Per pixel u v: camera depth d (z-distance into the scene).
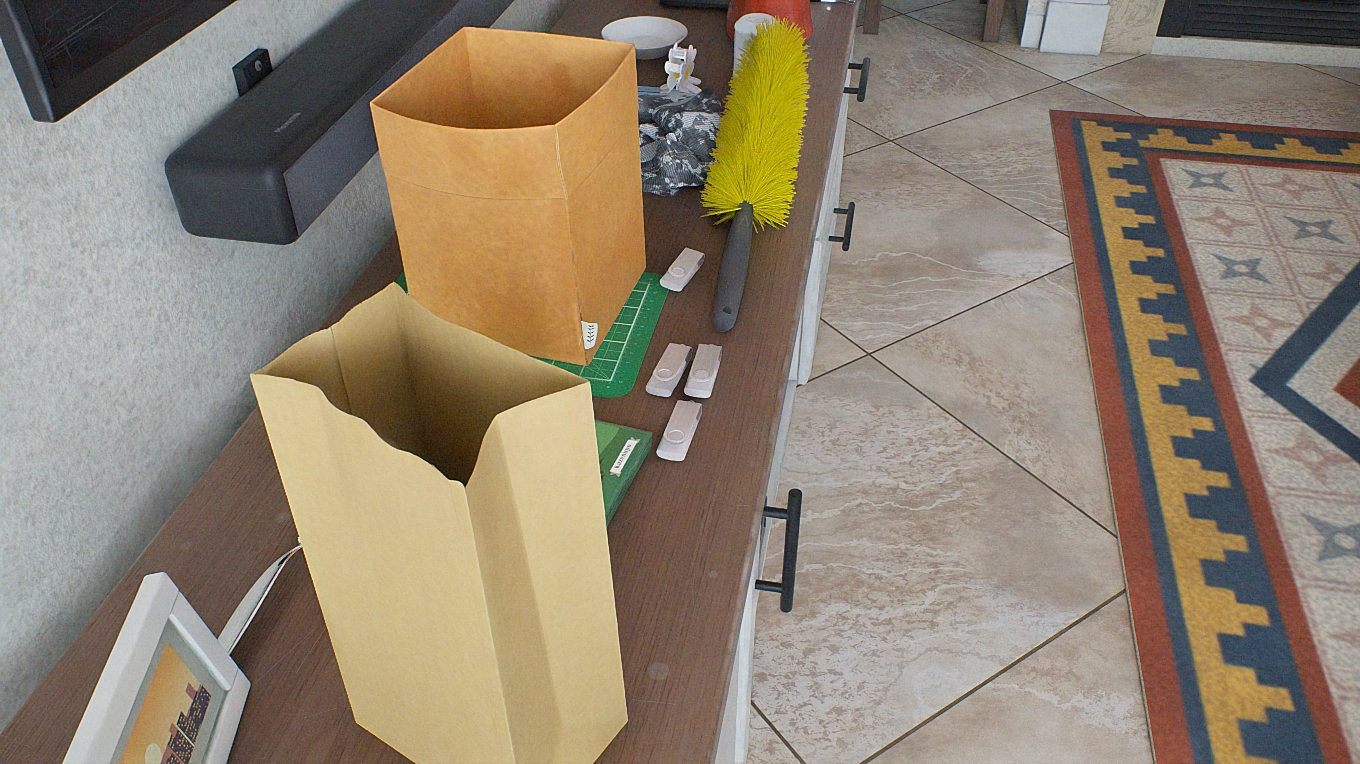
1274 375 1.887
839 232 2.284
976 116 2.721
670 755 0.600
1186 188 2.413
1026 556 1.570
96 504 0.750
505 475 0.459
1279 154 2.538
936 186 2.438
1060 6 2.959
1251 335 1.980
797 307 0.941
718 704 0.627
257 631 0.669
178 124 0.790
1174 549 1.572
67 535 0.725
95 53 0.564
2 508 0.666
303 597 0.690
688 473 0.777
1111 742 1.331
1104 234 2.261
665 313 0.934
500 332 0.872
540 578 0.505
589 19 1.484
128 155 0.741
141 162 0.755
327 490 0.494
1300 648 1.433
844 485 1.687
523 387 0.493
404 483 0.441
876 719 1.359
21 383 0.670
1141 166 2.495
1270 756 1.309
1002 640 1.453
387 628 0.525
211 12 0.656
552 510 0.489
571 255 0.812
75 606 0.741
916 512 1.641
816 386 1.880
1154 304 2.059
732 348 0.894
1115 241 2.239
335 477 0.484
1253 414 1.806
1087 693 1.387
